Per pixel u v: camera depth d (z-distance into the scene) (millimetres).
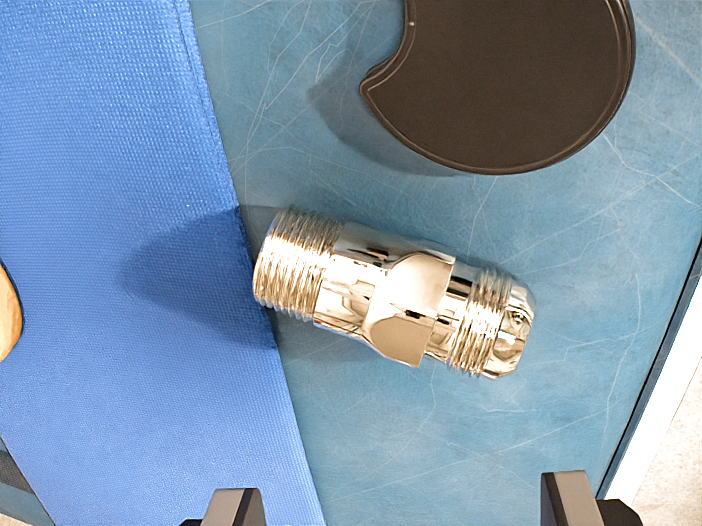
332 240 235
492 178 234
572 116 204
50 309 326
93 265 301
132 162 264
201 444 350
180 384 329
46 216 293
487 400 287
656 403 370
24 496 446
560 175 226
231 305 290
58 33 241
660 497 1434
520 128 210
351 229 238
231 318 294
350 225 240
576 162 223
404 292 227
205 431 343
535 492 311
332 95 231
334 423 319
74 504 422
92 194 279
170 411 343
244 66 234
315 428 325
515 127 210
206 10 226
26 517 464
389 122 221
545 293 253
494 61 201
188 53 235
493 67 202
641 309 248
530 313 230
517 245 245
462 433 302
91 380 348
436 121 216
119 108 252
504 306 227
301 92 234
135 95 247
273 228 237
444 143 220
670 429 1326
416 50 206
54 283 315
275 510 364
